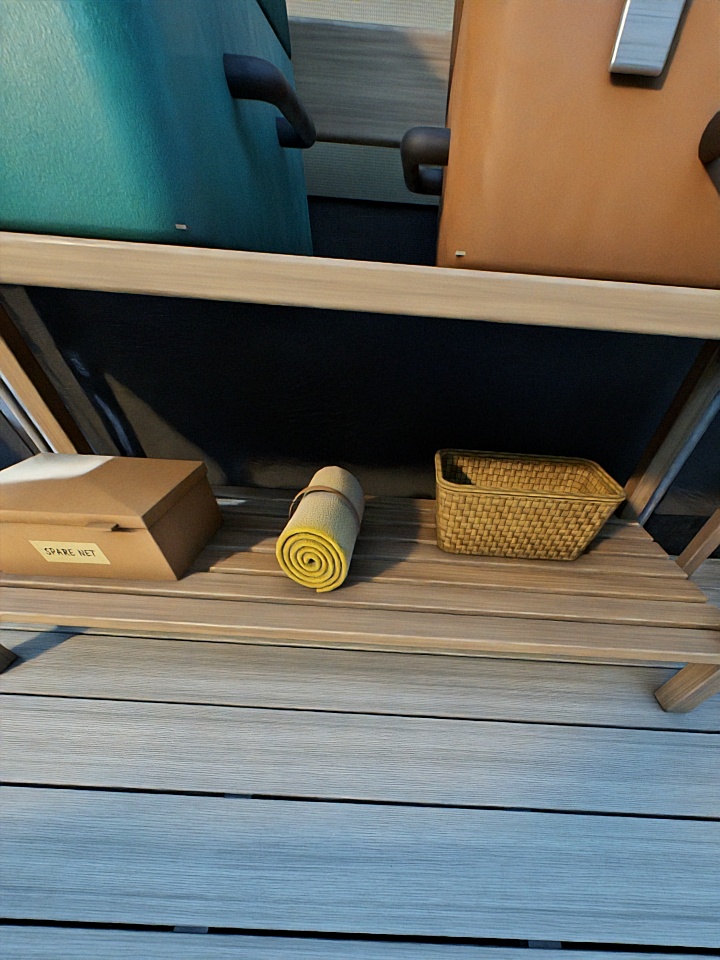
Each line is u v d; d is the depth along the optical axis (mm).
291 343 578
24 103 159
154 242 193
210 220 201
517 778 466
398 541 601
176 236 193
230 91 212
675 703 532
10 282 197
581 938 352
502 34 156
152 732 482
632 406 635
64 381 635
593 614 480
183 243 197
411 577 518
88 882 361
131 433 706
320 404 649
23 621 431
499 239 200
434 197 453
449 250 216
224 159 211
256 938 338
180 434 698
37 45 148
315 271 189
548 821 429
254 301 200
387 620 448
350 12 365
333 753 476
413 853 397
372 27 329
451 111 225
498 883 381
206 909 351
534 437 684
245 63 204
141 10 150
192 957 326
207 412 667
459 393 628
